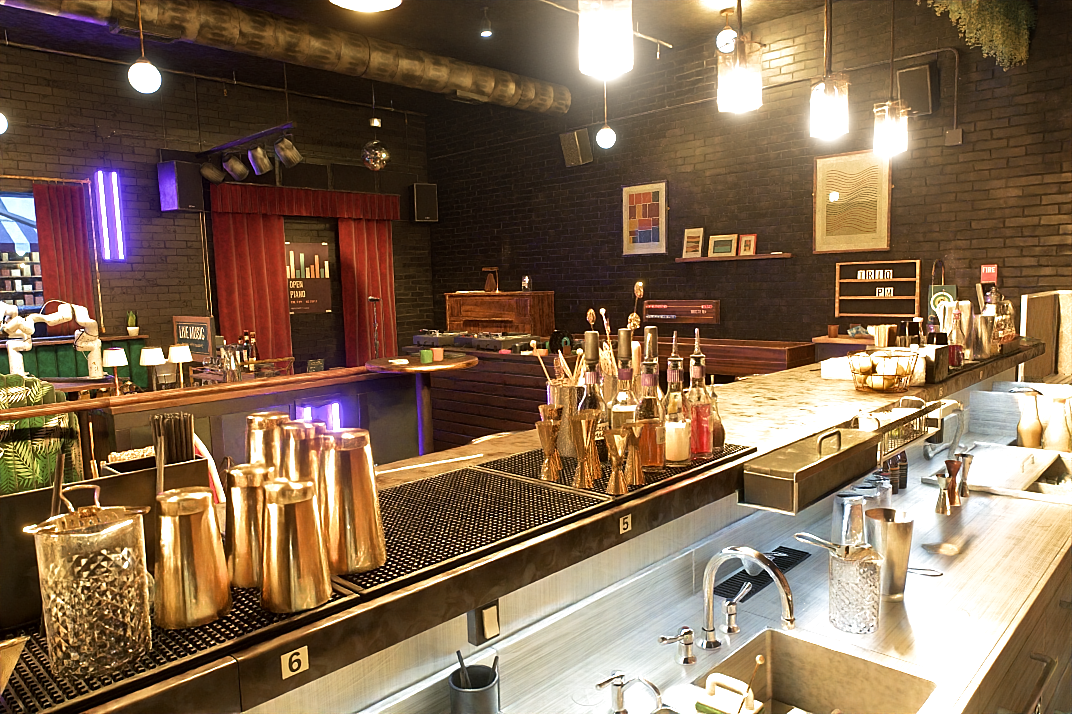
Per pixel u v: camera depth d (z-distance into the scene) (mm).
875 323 6051
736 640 1363
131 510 752
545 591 1256
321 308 8782
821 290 6328
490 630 995
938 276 5693
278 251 8161
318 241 8710
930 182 5667
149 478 897
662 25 6446
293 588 830
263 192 7941
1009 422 2937
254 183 8067
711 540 1602
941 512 2031
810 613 1462
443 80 6787
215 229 7700
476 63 7405
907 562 1489
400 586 913
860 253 6077
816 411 1990
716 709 1126
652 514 1261
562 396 1501
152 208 7387
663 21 6346
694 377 1455
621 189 7631
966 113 5458
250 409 3620
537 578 1062
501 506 1203
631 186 7544
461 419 6096
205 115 7705
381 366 3659
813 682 1356
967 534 1870
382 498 1265
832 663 1329
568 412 1500
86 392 6594
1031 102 5179
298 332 8591
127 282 7260
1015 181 5288
